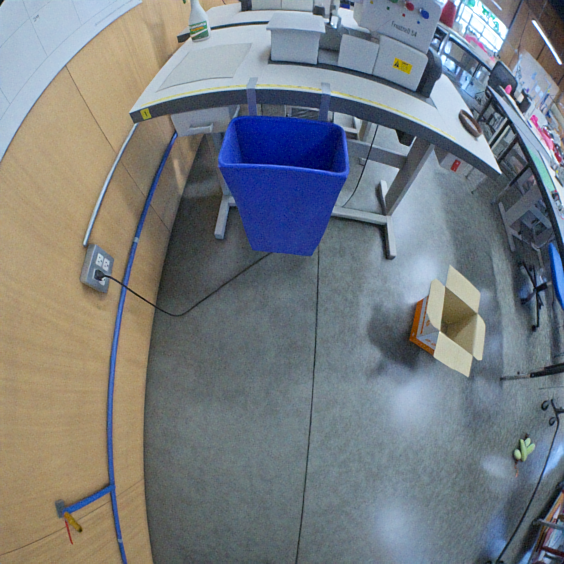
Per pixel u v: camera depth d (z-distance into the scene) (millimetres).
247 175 434
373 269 1101
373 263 1110
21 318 240
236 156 523
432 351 949
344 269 1097
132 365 815
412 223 1190
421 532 696
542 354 938
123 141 601
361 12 292
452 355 731
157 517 720
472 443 827
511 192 1434
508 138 1615
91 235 531
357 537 730
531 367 918
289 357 983
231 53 451
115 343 673
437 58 319
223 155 430
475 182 1369
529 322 1025
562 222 438
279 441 882
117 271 702
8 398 153
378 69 407
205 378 947
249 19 574
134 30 401
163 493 770
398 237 1158
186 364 960
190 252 1108
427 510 739
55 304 381
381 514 763
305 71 414
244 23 570
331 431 896
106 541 358
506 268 1148
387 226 1117
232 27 542
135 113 398
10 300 200
